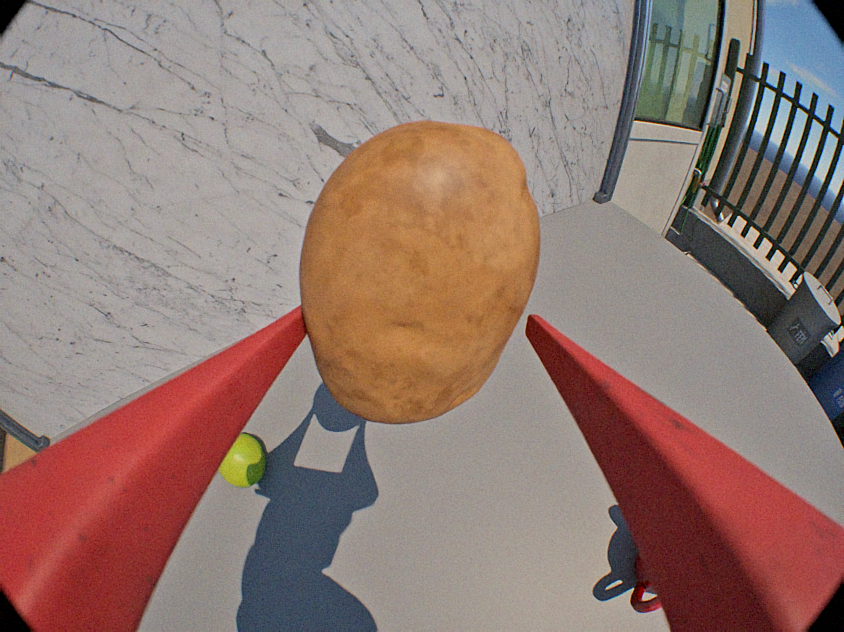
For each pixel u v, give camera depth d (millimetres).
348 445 367
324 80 292
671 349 425
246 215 359
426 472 342
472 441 365
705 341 427
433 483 333
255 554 266
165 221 296
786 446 248
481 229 60
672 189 998
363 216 58
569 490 310
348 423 388
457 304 66
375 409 83
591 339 454
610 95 508
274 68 252
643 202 967
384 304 64
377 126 369
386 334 68
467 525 296
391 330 68
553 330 82
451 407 98
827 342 743
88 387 336
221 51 205
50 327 239
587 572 237
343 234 60
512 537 282
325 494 325
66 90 108
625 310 489
